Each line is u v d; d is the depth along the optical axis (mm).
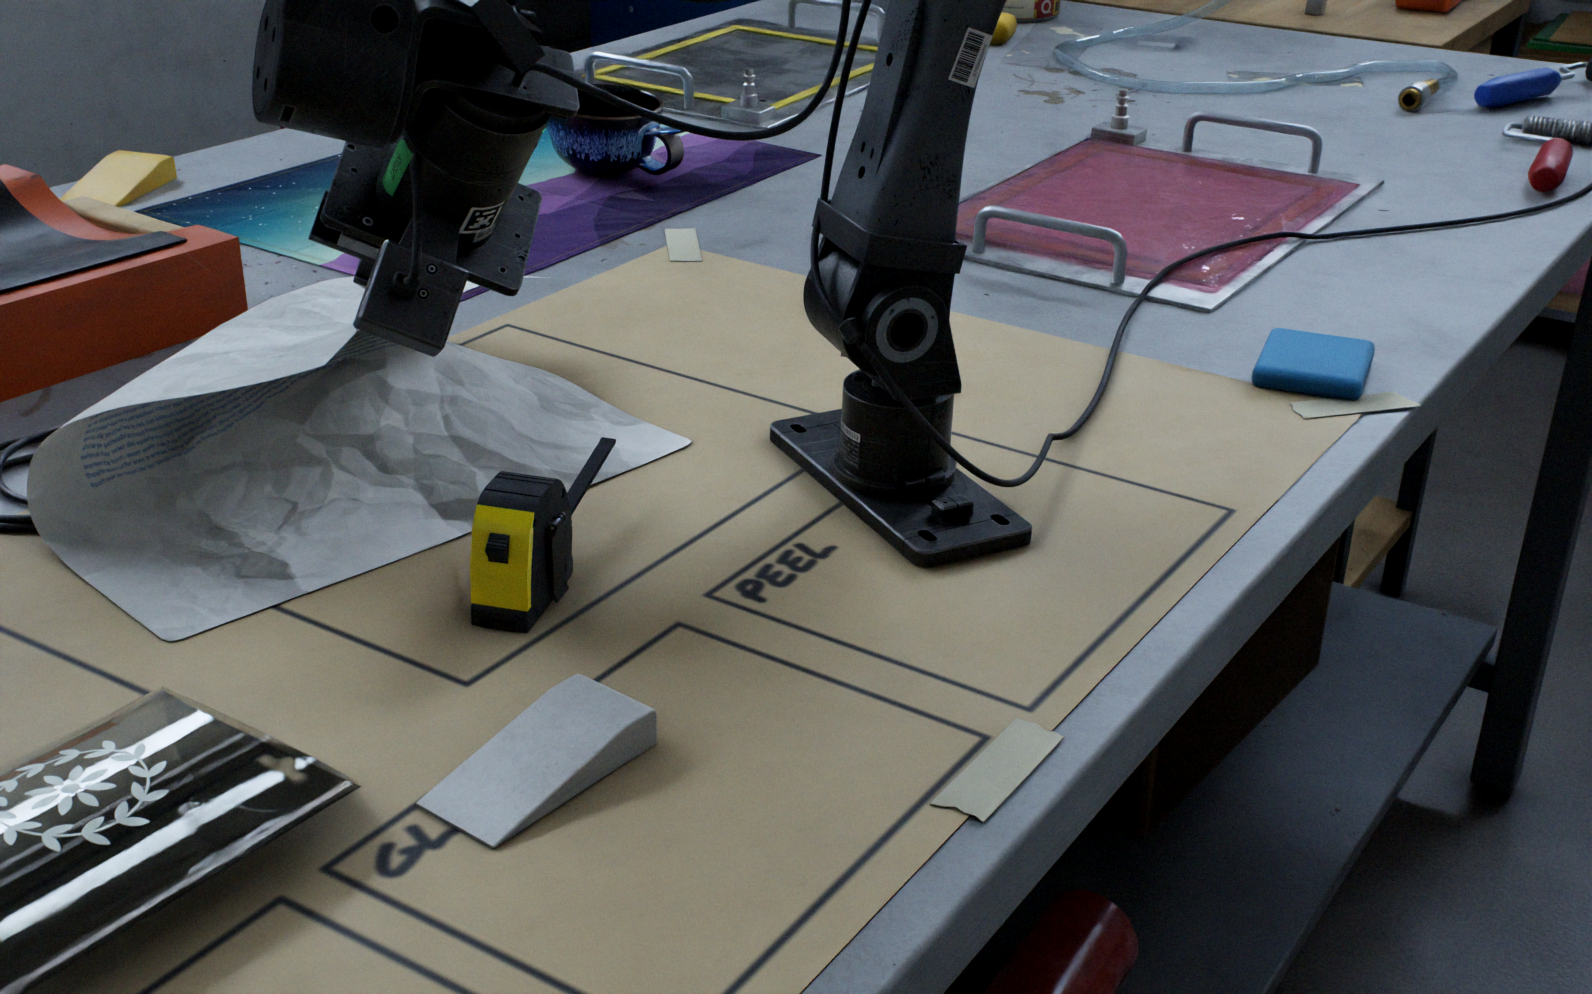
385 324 875
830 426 1126
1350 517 1128
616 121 1563
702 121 1799
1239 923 1786
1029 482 1085
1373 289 1406
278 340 1022
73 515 991
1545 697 2587
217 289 1258
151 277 1213
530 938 710
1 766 805
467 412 1085
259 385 1071
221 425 1053
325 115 836
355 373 1076
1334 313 1357
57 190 1530
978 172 1667
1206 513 1055
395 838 764
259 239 1437
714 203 1564
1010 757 826
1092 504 1061
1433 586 2865
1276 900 1819
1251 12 2309
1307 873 1859
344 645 900
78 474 1000
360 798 788
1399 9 2331
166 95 3293
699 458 1103
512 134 865
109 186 1514
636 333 1285
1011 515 1023
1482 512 3101
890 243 970
